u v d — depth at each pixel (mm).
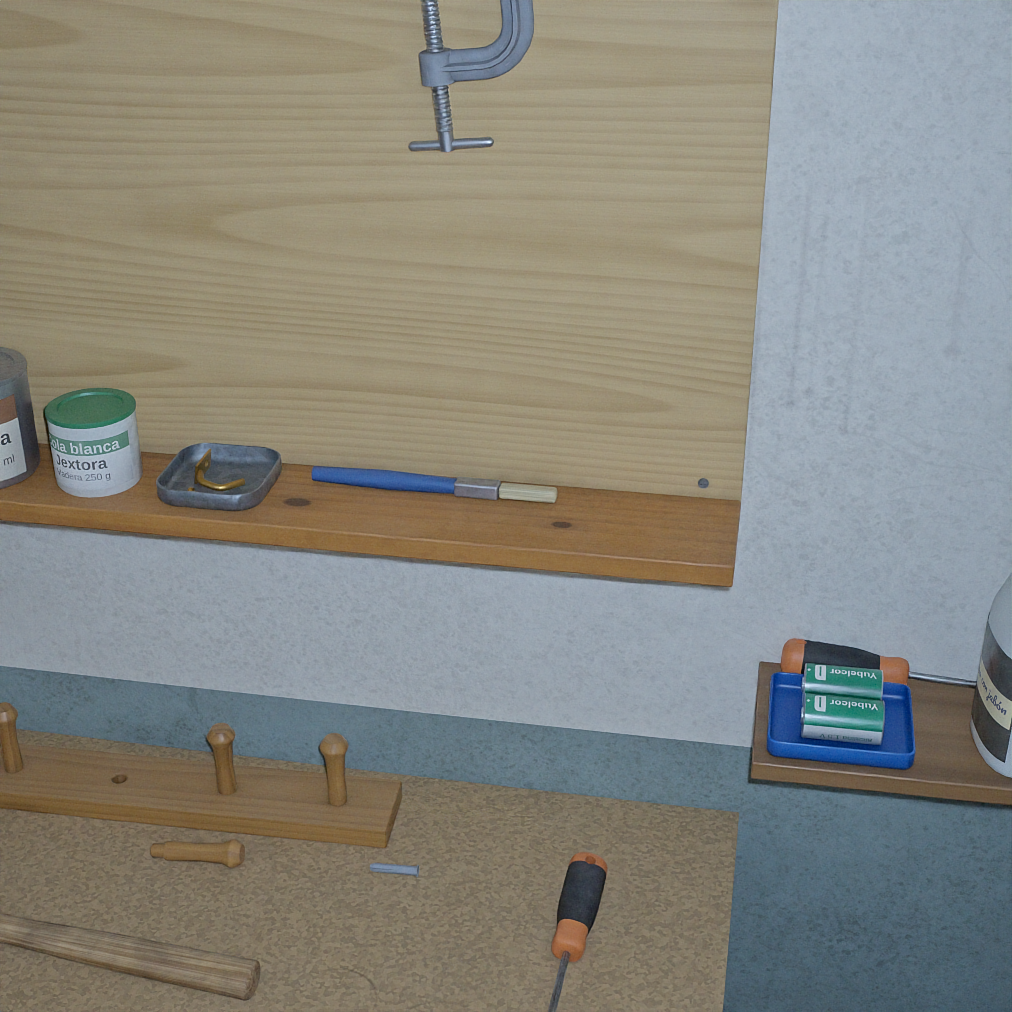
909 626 1239
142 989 1168
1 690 1445
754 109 1053
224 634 1367
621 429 1184
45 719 1452
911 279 1106
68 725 1451
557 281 1137
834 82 1052
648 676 1307
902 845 1341
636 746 1343
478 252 1138
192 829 1333
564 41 1054
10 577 1381
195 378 1230
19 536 1358
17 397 1196
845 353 1142
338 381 1208
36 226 1192
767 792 1341
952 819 1319
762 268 1123
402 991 1167
